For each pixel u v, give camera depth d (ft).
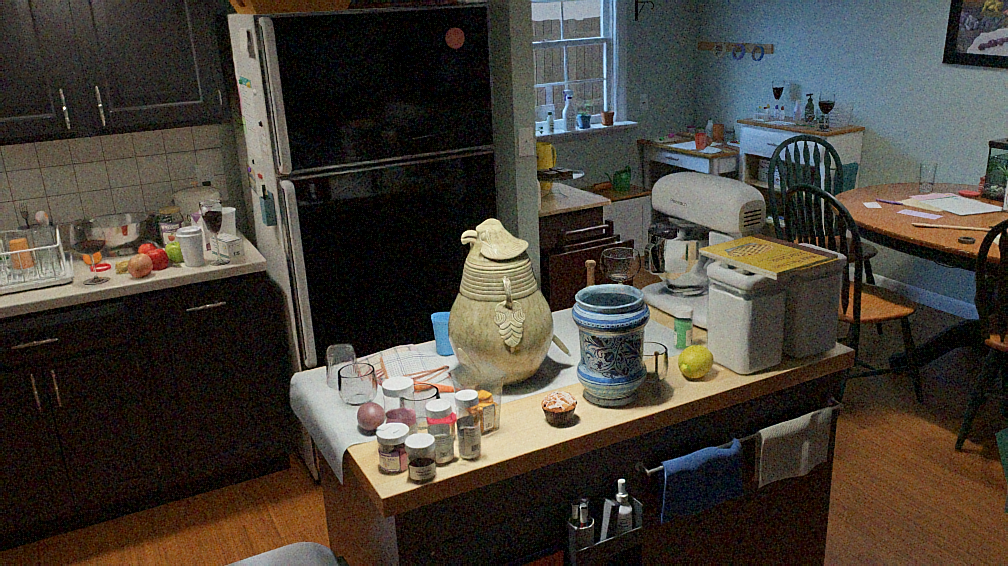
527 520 5.739
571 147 19.218
